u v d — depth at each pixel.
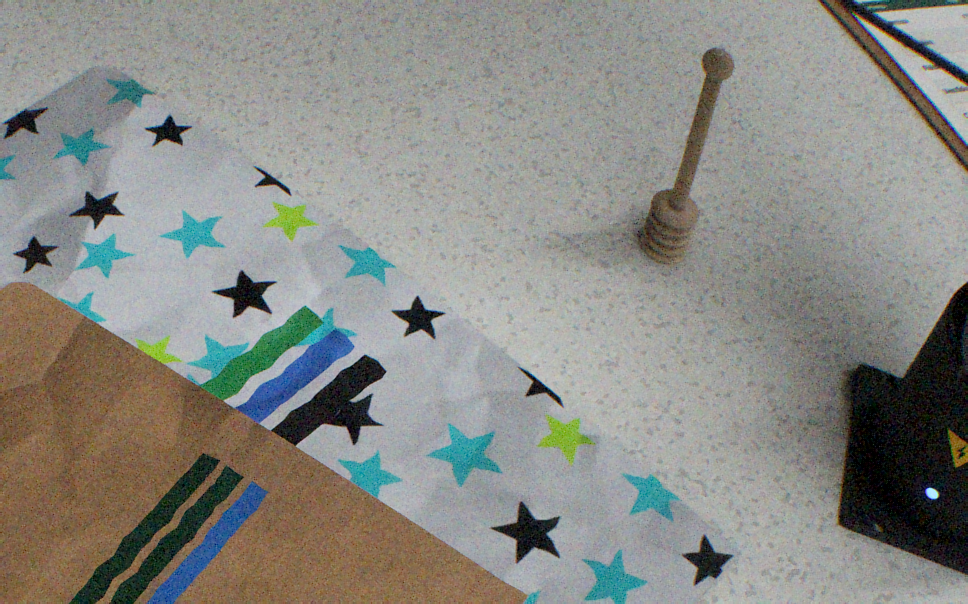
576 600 0.431
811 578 0.432
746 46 0.557
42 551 0.446
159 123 0.535
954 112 0.535
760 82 0.545
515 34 0.559
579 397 0.468
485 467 0.455
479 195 0.513
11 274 0.502
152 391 0.473
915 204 0.511
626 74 0.546
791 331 0.479
